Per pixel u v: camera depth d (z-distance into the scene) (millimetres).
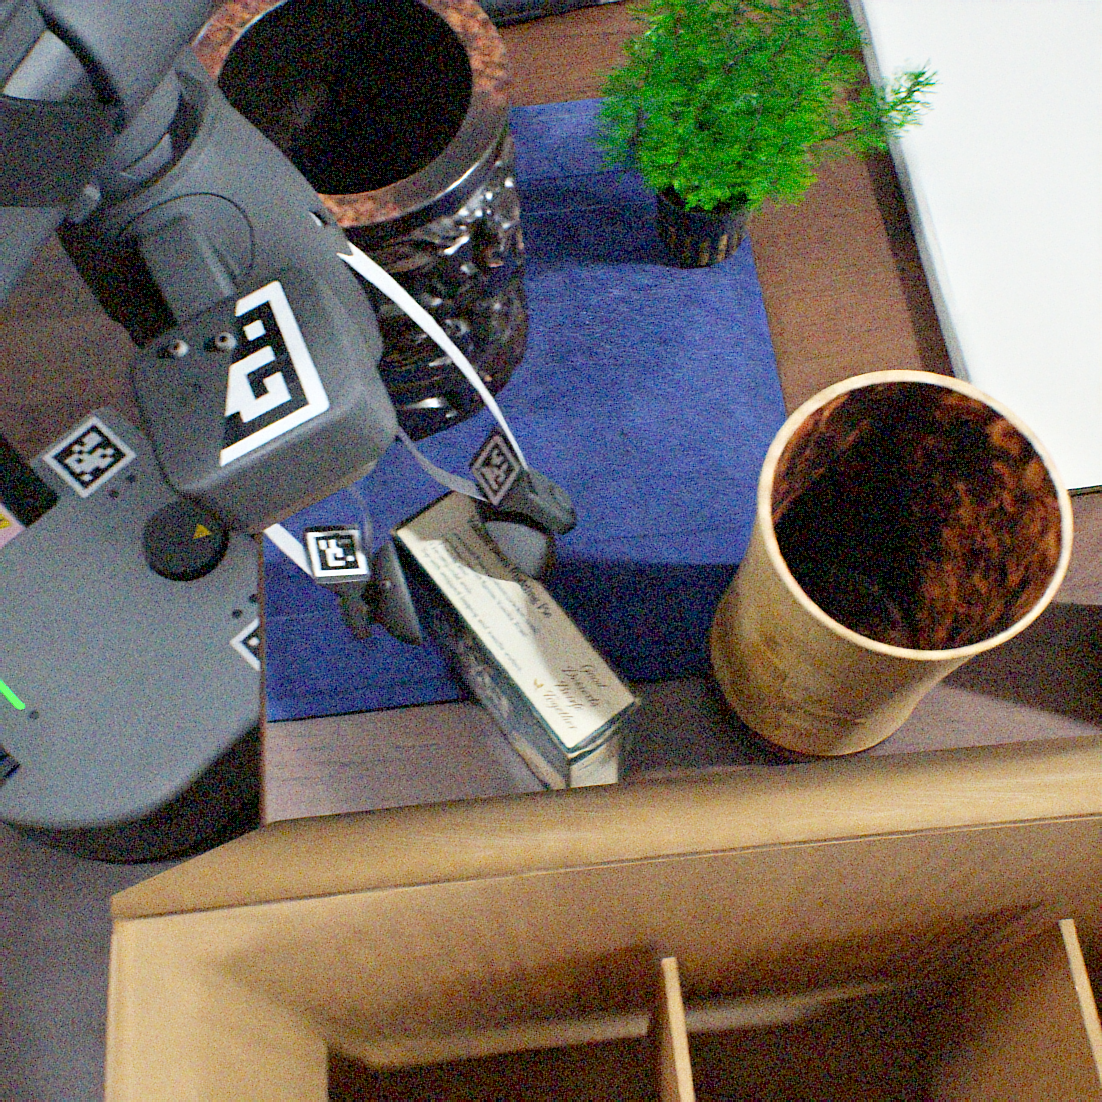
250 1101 346
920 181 678
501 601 520
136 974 267
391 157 630
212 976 320
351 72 582
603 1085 539
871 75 723
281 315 344
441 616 540
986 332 645
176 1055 288
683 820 286
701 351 661
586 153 707
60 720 1234
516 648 513
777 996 510
